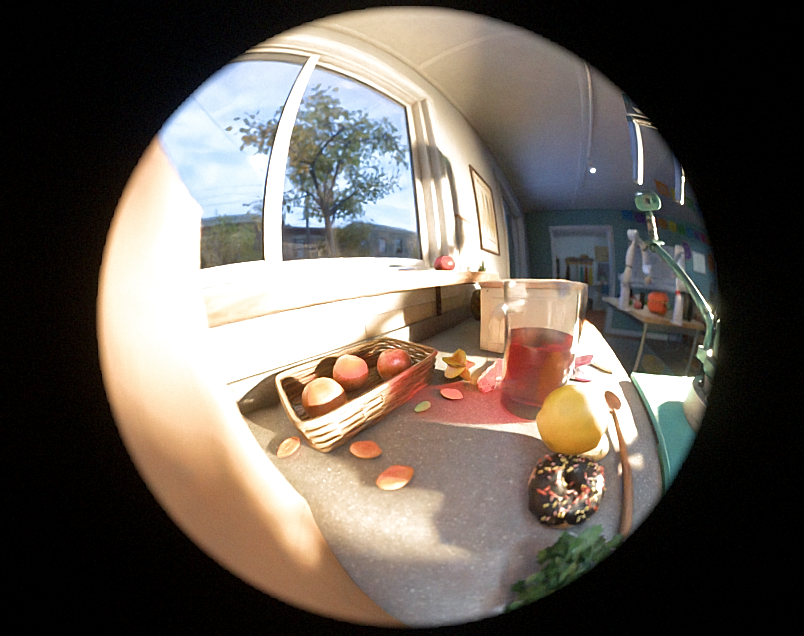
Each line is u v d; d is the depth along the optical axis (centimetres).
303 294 17.3
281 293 15.5
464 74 42.7
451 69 39.9
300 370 32.9
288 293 16.1
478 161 103.2
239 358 24.2
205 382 5.2
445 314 71.9
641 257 143.6
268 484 6.5
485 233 107.8
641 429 8.1
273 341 29.5
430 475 15.5
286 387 28.2
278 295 15.3
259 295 13.8
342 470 16.1
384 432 23.0
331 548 6.3
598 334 44.0
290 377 31.2
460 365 30.6
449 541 7.5
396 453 19.1
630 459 6.0
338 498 12.2
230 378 22.6
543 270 312.8
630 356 103.7
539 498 7.9
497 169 147.2
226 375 22.0
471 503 11.1
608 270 538.4
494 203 127.3
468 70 38.4
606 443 10.2
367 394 22.4
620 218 158.4
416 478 15.2
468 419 24.0
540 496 8.1
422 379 32.5
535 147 106.9
